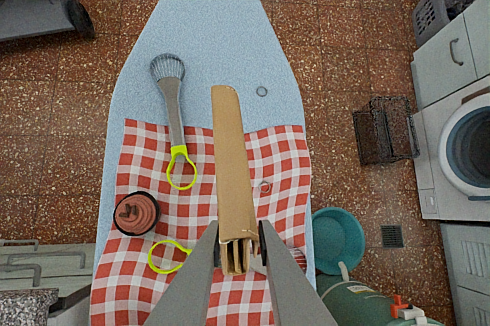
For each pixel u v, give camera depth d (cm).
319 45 148.8
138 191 35.3
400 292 124.8
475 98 100.0
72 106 125.1
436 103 123.2
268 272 11.8
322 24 152.1
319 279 112.7
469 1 143.8
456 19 116.6
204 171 40.5
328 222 127.4
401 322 64.9
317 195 130.1
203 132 41.7
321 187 131.2
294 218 40.5
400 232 131.1
